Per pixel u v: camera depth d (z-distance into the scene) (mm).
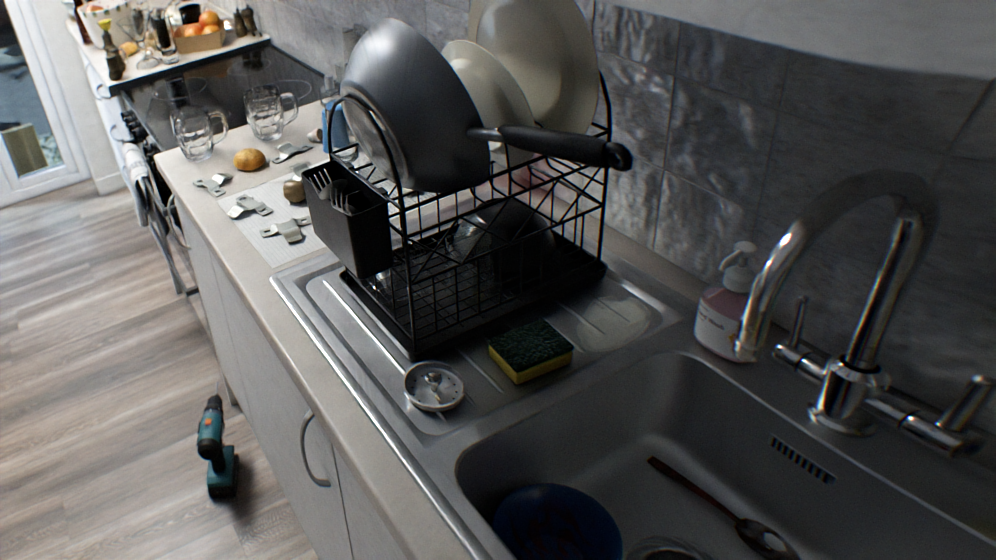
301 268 1191
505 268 1039
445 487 785
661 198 1019
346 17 1787
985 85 639
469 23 1043
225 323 1656
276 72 2123
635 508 889
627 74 1000
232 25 2525
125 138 2515
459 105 778
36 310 2781
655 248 1062
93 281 2887
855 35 424
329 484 1112
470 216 1093
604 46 1024
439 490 783
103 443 2114
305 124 1715
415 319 987
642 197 1053
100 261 3012
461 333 964
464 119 782
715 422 872
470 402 889
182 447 2046
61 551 1813
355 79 851
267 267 1216
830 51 440
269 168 1543
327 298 1119
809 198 797
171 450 2043
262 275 1198
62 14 3134
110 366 2410
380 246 886
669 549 837
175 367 2346
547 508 878
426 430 865
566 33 844
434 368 942
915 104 676
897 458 722
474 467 840
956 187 676
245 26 2453
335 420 898
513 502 871
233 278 1212
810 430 756
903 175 575
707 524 851
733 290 822
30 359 2522
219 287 1549
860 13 419
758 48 796
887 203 724
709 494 882
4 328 2715
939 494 694
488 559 702
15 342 2625
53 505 1947
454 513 754
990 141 649
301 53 2165
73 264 3031
